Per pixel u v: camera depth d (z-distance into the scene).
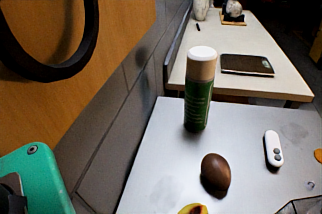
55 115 0.150
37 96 0.129
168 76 0.686
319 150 0.394
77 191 0.213
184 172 0.384
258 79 0.685
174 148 0.433
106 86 0.265
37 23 0.120
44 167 0.066
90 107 0.229
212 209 0.321
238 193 0.341
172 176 0.378
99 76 0.215
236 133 0.460
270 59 0.813
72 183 0.202
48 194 0.058
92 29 0.148
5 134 0.104
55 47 0.142
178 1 0.888
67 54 0.157
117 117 0.314
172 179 0.373
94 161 0.250
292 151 0.405
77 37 0.168
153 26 0.484
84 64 0.142
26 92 0.119
